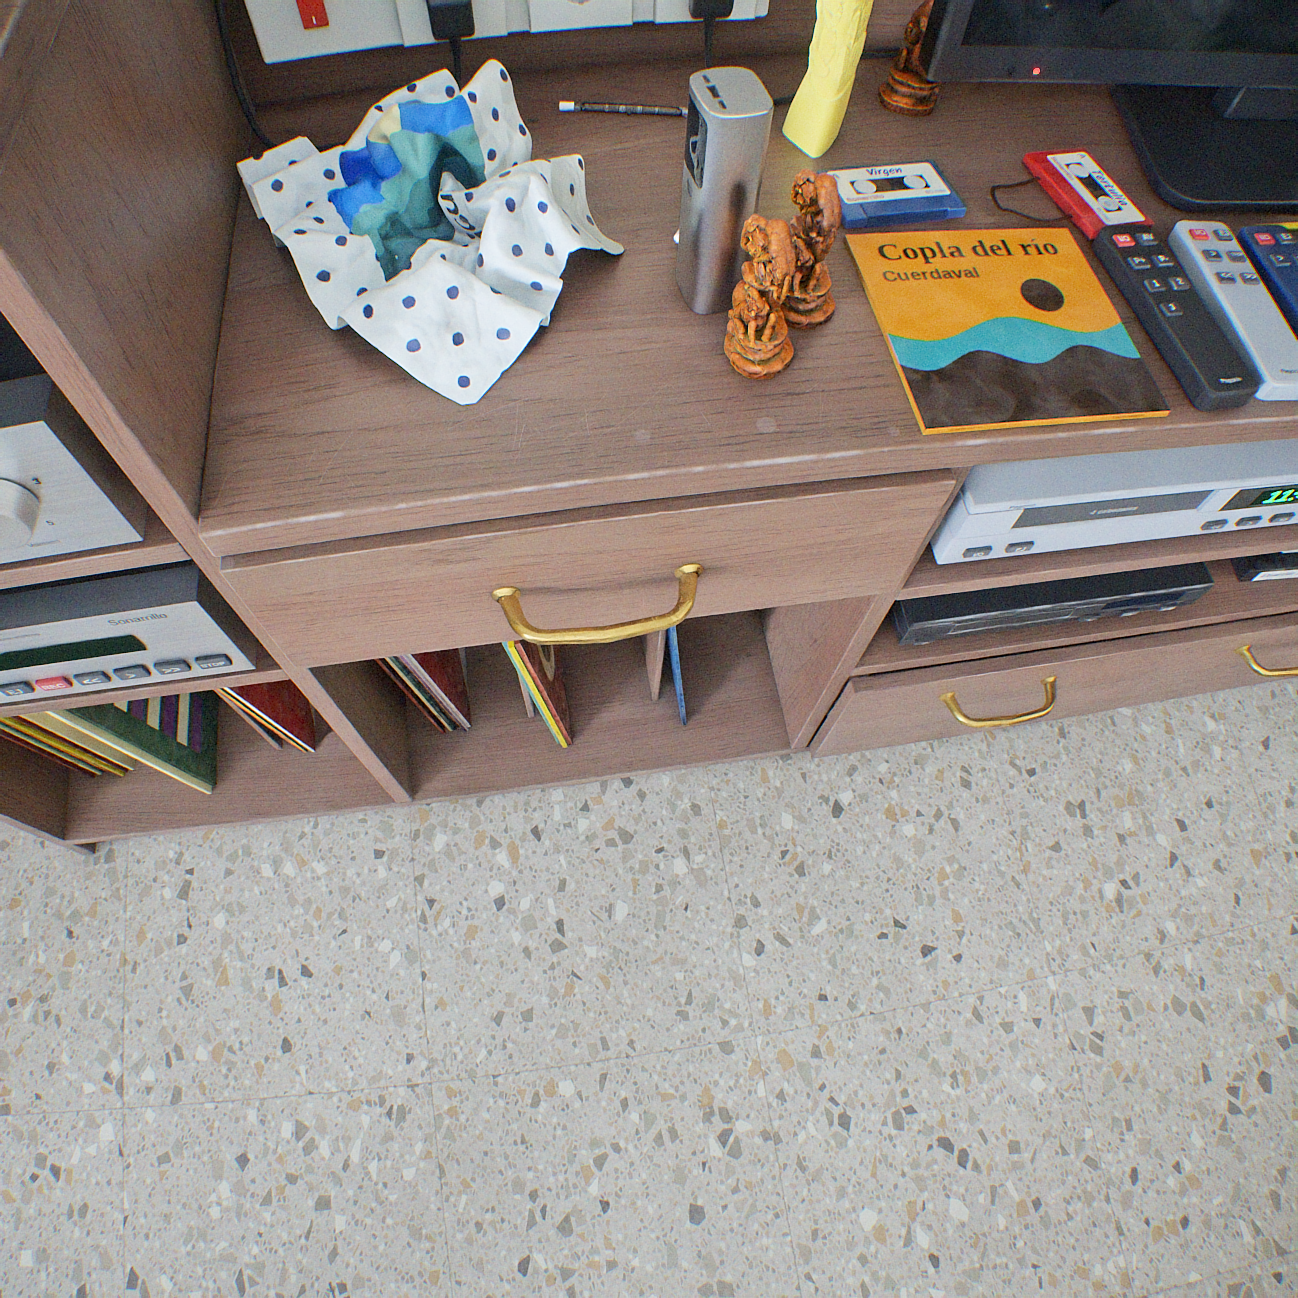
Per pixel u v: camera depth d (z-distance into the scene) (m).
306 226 0.559
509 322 0.551
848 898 1.121
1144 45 0.581
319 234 0.552
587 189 0.639
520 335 0.556
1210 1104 0.999
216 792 1.097
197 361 0.536
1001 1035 1.044
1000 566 0.754
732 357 0.556
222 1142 0.991
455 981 1.079
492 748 1.124
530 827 1.162
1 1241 0.931
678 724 1.138
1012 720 0.945
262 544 0.529
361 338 0.574
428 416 0.545
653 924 1.109
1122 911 1.106
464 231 0.597
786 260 0.488
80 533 0.503
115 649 0.635
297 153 0.636
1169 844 1.143
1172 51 0.587
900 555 0.646
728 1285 0.929
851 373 0.561
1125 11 0.556
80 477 0.458
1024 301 0.585
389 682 1.054
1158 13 0.558
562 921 1.111
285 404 0.551
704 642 1.186
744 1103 1.017
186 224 0.530
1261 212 0.642
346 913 1.113
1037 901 1.115
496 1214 0.963
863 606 0.786
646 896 1.124
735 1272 0.935
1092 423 0.547
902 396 0.553
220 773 1.108
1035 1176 0.972
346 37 0.625
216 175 0.594
